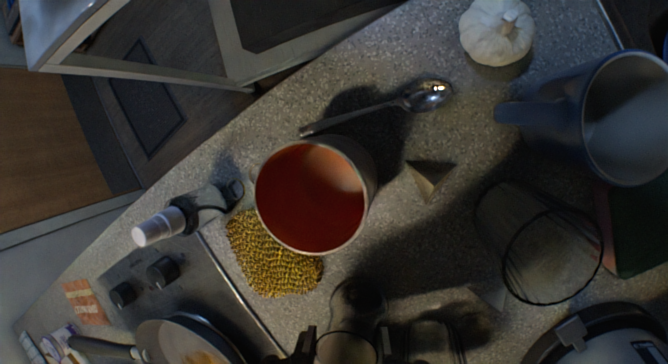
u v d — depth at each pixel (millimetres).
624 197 178
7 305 662
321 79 246
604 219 200
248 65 968
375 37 228
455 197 242
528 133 198
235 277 314
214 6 947
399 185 251
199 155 290
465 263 252
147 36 1281
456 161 235
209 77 852
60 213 992
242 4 824
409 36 222
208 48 1219
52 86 1159
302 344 202
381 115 242
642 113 140
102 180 1260
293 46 919
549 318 243
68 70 418
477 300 257
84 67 439
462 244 249
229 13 941
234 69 982
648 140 135
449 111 228
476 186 236
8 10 934
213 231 307
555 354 225
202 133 1318
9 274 711
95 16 322
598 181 204
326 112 251
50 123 1091
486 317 258
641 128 142
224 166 286
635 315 201
